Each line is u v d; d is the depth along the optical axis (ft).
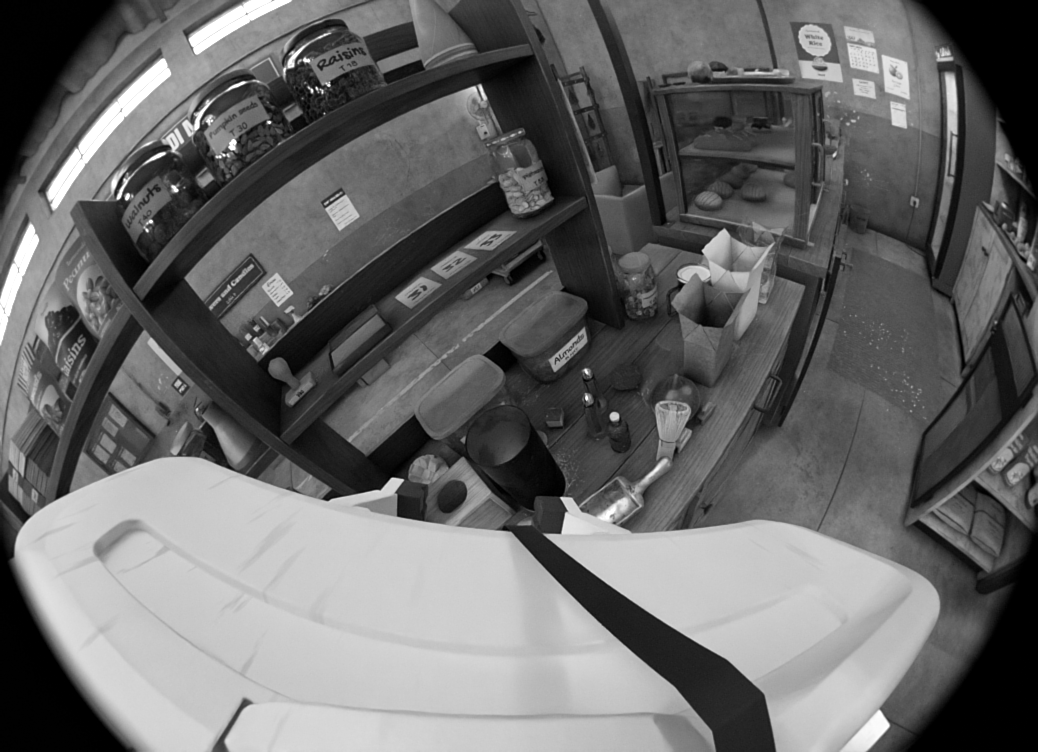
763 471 3.466
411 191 8.981
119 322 0.570
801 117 1.251
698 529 0.244
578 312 2.191
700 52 5.619
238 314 7.137
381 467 2.300
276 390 1.522
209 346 1.047
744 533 0.222
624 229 5.953
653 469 1.500
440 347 8.664
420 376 8.088
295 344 1.588
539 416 2.229
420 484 0.363
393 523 0.205
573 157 1.575
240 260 6.620
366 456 2.185
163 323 0.744
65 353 0.407
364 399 8.452
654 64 7.095
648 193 2.897
